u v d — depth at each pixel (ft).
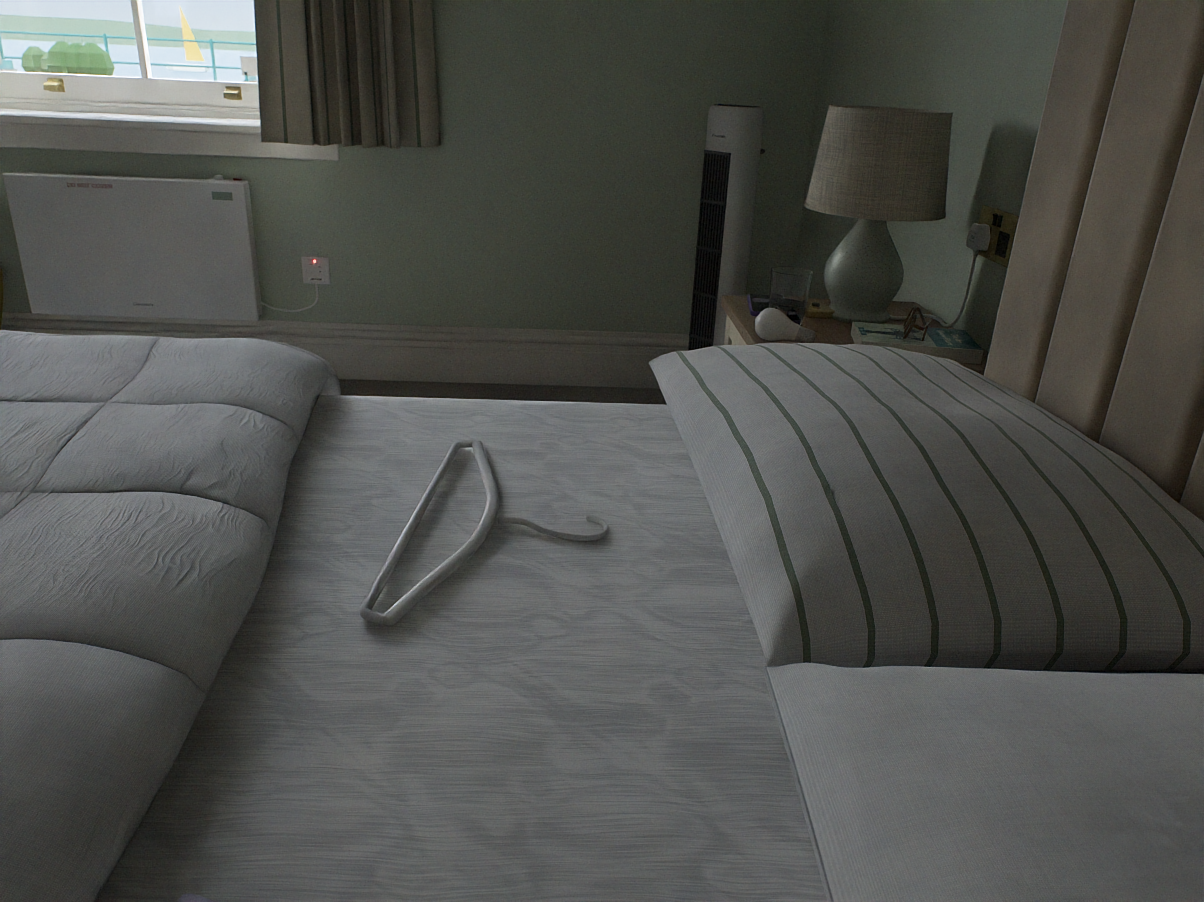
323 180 9.138
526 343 9.855
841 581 2.280
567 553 2.987
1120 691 1.792
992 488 2.532
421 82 8.550
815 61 8.864
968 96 5.612
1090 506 2.493
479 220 9.353
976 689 1.828
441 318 9.751
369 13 8.268
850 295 5.468
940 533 2.368
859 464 2.645
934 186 5.091
